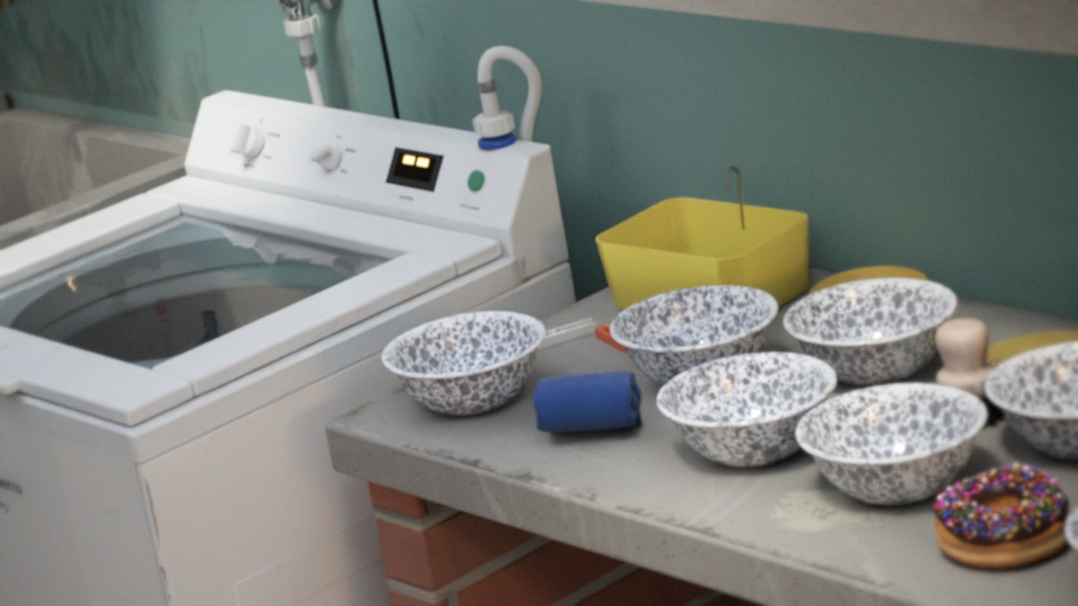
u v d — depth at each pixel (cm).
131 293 329.2
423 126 317.7
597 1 306.1
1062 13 260.8
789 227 289.7
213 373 281.0
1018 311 275.2
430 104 333.4
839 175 288.4
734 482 250.4
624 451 260.4
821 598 233.2
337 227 314.8
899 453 247.3
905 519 238.2
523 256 303.2
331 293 295.5
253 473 284.5
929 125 277.2
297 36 337.4
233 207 327.6
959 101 273.3
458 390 269.6
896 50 277.0
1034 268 273.6
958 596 224.4
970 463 246.0
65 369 288.1
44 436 288.1
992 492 231.1
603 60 308.6
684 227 299.1
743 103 295.0
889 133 281.4
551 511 256.0
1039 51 264.2
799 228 285.5
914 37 274.8
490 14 319.9
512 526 285.4
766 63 290.6
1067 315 272.5
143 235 330.3
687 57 298.8
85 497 286.1
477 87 326.0
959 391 244.8
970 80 271.5
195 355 285.5
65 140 386.5
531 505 257.9
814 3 282.9
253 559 286.0
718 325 277.2
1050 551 226.4
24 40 394.9
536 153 302.5
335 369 289.2
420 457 268.2
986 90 270.4
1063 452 240.9
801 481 248.3
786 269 285.3
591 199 317.9
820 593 233.0
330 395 289.3
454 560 281.2
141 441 275.4
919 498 238.8
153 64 373.4
